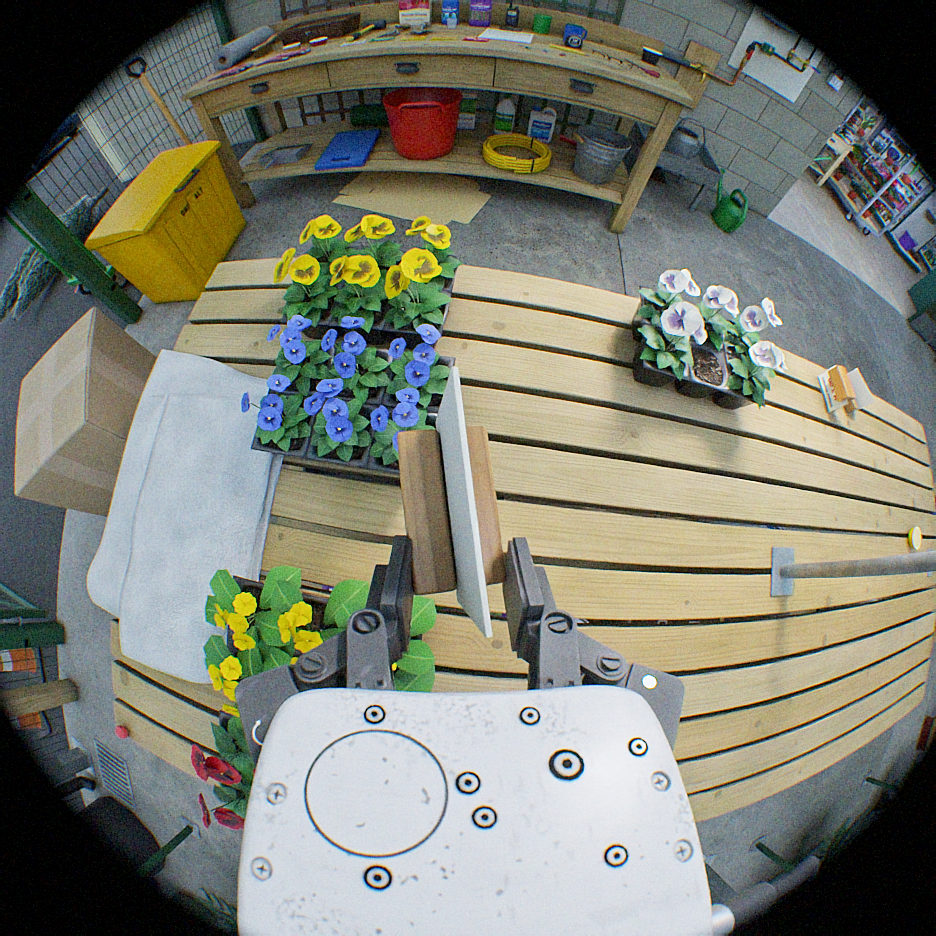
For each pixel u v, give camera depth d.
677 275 0.404
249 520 0.401
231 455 0.417
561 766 0.058
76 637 0.870
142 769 0.755
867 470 0.510
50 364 0.656
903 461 0.532
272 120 1.346
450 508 0.146
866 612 0.429
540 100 1.510
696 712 0.385
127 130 1.187
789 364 0.550
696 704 0.388
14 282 1.127
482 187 1.580
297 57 0.722
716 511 0.461
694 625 0.425
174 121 0.860
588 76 0.801
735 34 0.676
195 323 0.503
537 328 0.515
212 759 0.224
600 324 0.526
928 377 1.732
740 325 0.467
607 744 0.063
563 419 0.480
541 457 0.464
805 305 1.605
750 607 0.427
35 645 0.659
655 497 0.461
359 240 1.432
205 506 0.395
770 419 0.511
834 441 0.516
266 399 0.335
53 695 0.637
